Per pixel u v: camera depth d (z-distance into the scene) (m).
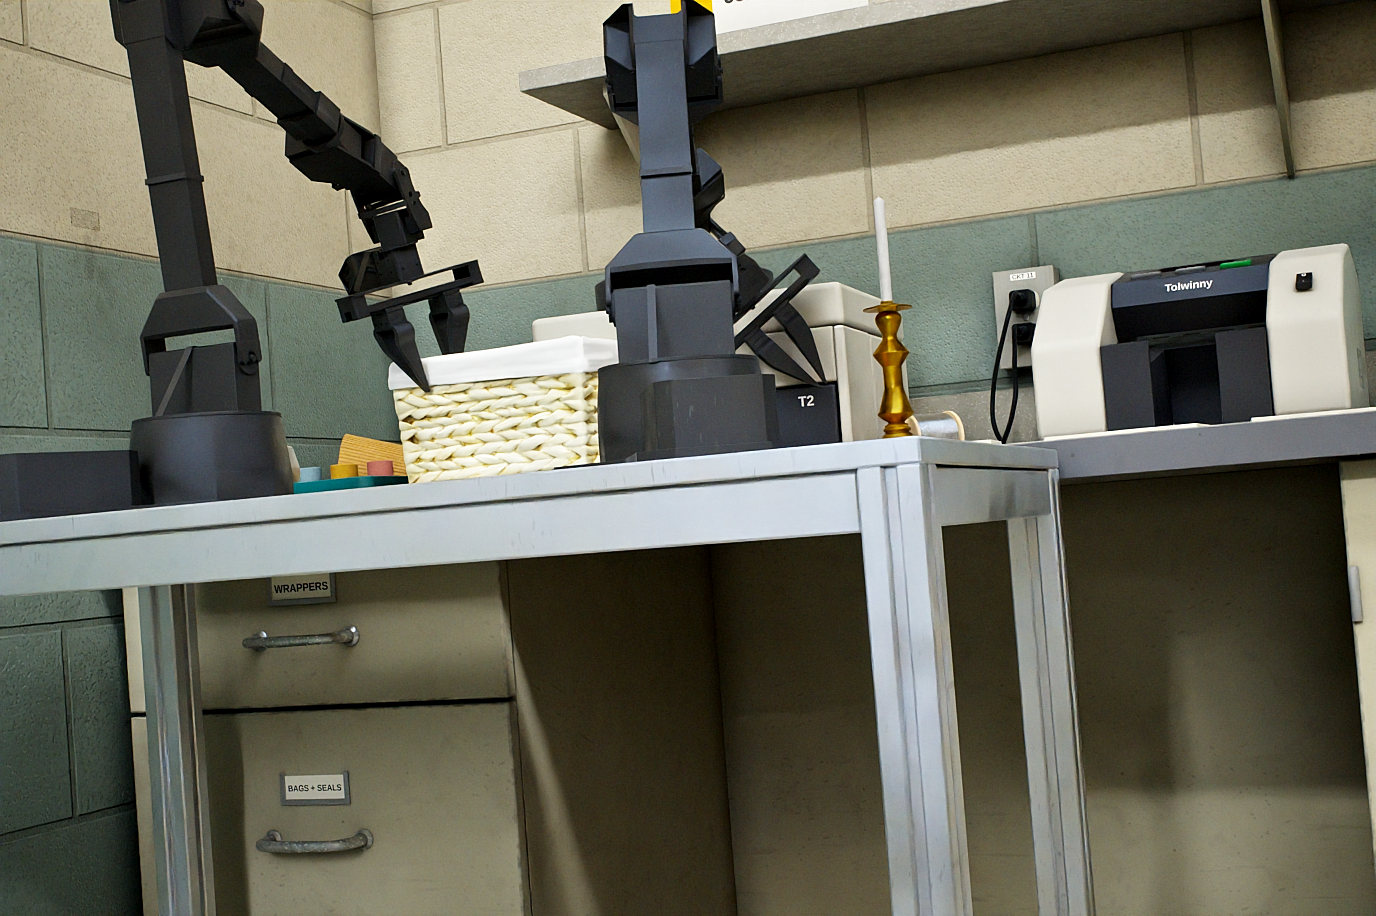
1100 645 2.108
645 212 1.421
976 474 1.218
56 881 1.844
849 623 2.224
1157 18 2.067
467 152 2.501
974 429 2.212
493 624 1.780
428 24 2.526
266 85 1.650
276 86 1.649
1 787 1.785
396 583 1.822
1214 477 2.060
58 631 1.876
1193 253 2.130
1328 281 1.754
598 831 1.933
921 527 1.066
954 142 2.240
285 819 1.871
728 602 2.285
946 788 1.061
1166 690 2.079
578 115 2.318
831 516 1.088
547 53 2.455
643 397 1.260
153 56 1.502
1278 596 2.033
